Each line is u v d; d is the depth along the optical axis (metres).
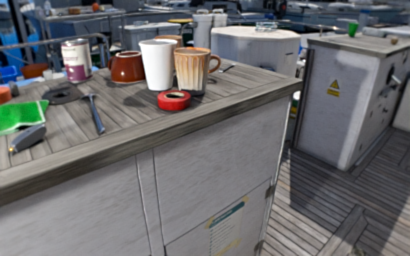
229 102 0.551
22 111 0.450
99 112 0.502
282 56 1.922
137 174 0.461
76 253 0.429
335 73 1.519
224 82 0.679
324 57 1.543
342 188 1.501
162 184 0.513
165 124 0.456
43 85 0.668
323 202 1.398
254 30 2.210
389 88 1.730
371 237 1.161
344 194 1.451
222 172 0.637
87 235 0.432
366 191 1.467
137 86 0.646
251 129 0.653
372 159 1.781
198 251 0.711
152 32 4.301
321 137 1.728
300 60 2.468
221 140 0.587
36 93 0.608
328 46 1.491
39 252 0.379
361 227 1.221
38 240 0.371
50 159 0.352
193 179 0.572
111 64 0.736
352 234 1.184
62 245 0.404
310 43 1.577
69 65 0.654
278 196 1.455
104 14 3.584
